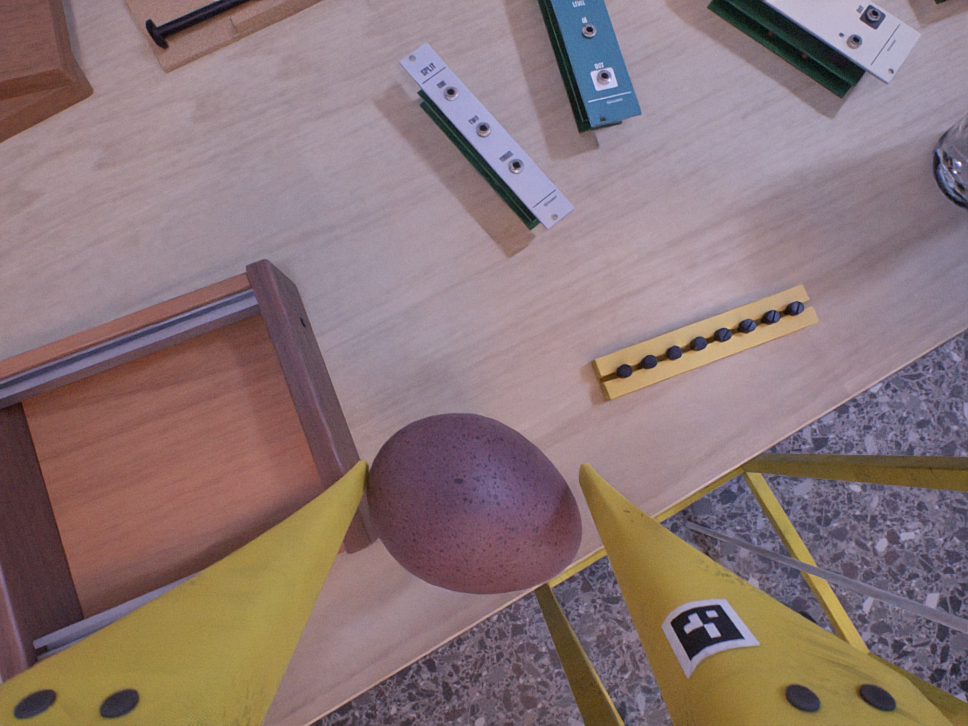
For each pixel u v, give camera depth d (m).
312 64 0.317
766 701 0.076
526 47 0.324
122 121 0.307
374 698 1.056
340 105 0.313
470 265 0.302
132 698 0.072
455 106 0.288
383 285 0.298
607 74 0.292
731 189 0.315
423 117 0.314
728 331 0.285
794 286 0.307
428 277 0.300
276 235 0.300
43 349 0.247
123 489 0.271
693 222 0.311
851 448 1.167
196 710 0.074
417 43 0.321
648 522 0.134
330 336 0.293
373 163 0.309
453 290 0.299
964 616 1.122
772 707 0.075
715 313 0.303
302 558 0.115
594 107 0.291
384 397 0.289
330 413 0.257
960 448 1.176
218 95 0.311
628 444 0.290
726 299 0.304
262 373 0.282
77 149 0.303
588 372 0.295
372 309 0.296
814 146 0.321
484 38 0.324
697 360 0.288
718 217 0.312
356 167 0.308
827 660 0.084
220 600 0.096
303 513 0.134
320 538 0.126
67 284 0.291
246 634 0.090
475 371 0.293
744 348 0.290
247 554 0.112
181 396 0.279
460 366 0.293
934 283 0.311
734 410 0.295
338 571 0.274
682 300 0.303
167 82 0.311
